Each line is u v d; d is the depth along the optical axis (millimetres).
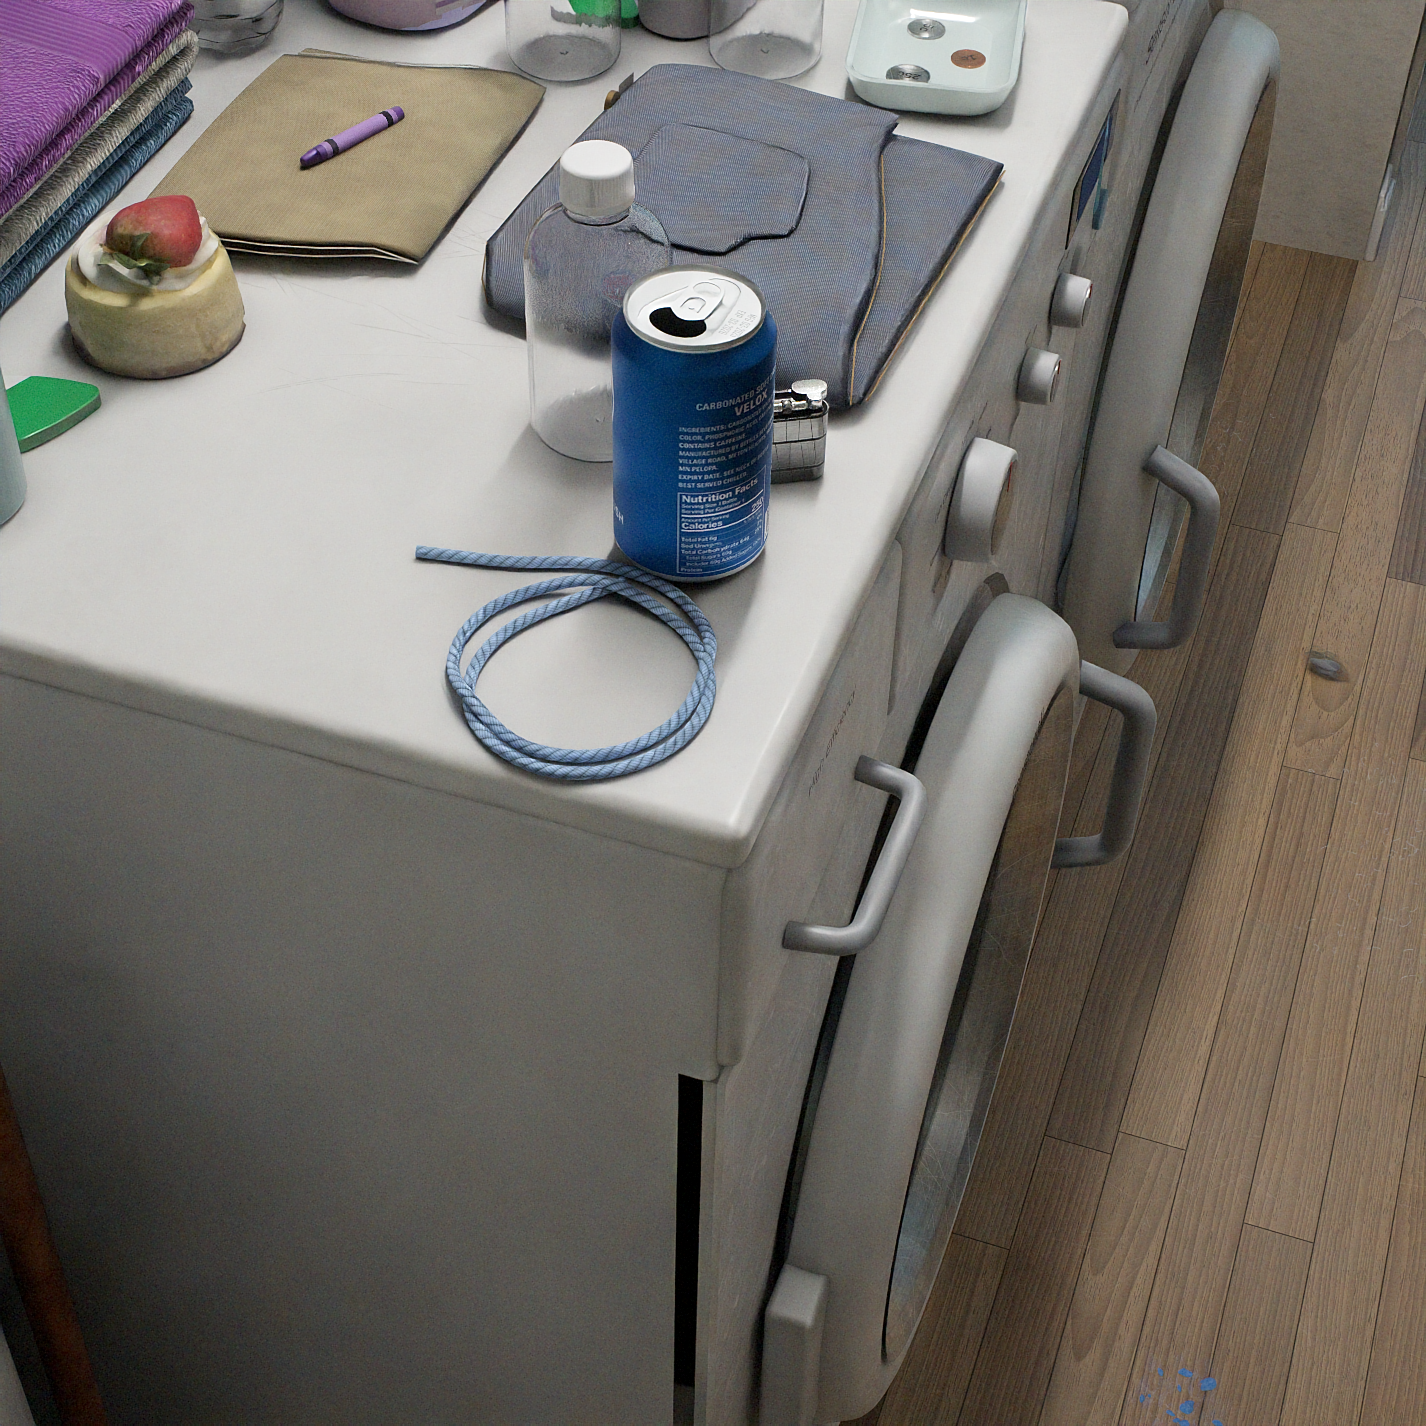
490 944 972
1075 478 2070
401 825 940
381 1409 1276
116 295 1053
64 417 1040
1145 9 1405
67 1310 1144
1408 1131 1998
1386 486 2623
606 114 1203
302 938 1013
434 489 1021
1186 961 2127
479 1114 1057
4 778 1008
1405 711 2365
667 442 922
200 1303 1265
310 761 934
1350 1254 1910
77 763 984
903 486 1032
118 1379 1360
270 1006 1055
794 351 1061
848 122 1202
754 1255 1169
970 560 1159
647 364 902
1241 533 2560
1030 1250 1907
